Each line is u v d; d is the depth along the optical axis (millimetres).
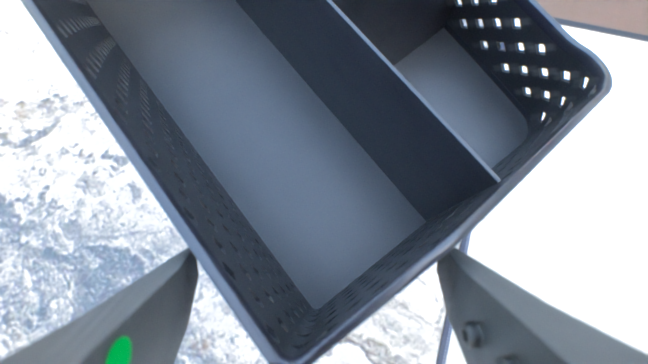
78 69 124
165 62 277
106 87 142
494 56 246
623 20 269
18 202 262
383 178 249
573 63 201
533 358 80
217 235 136
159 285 99
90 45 174
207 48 278
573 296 229
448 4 247
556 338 78
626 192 242
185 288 113
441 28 270
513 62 236
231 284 109
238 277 122
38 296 247
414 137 169
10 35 293
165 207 111
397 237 240
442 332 230
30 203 261
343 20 152
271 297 146
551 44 206
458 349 226
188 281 116
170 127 224
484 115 255
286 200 249
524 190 245
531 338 80
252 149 258
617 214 239
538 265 234
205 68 275
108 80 155
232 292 105
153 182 113
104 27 280
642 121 252
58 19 150
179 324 110
